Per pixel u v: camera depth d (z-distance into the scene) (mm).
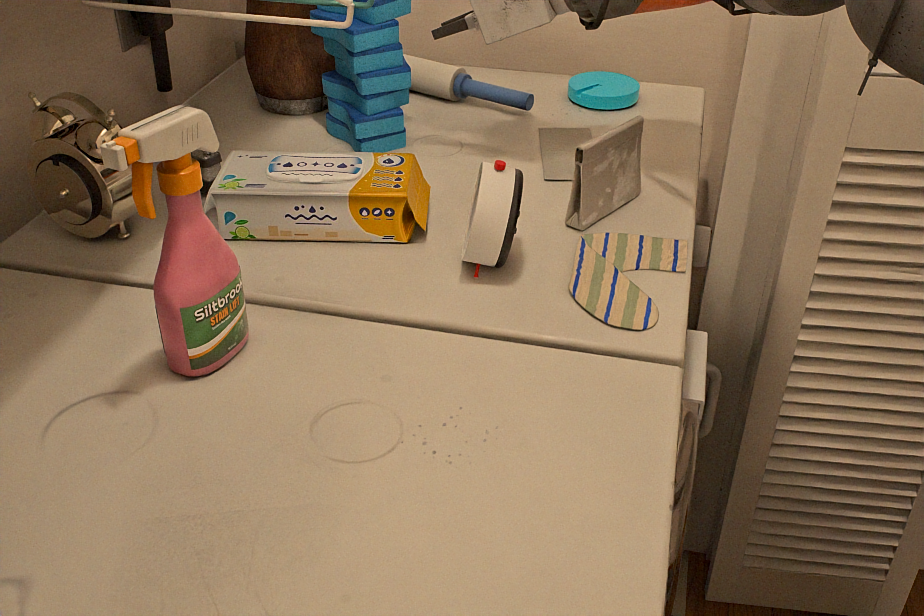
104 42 1278
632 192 1092
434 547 663
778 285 1429
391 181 1001
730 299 1612
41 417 774
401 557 655
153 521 681
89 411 780
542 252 999
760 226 1528
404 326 903
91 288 935
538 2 1027
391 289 938
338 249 1001
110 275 958
